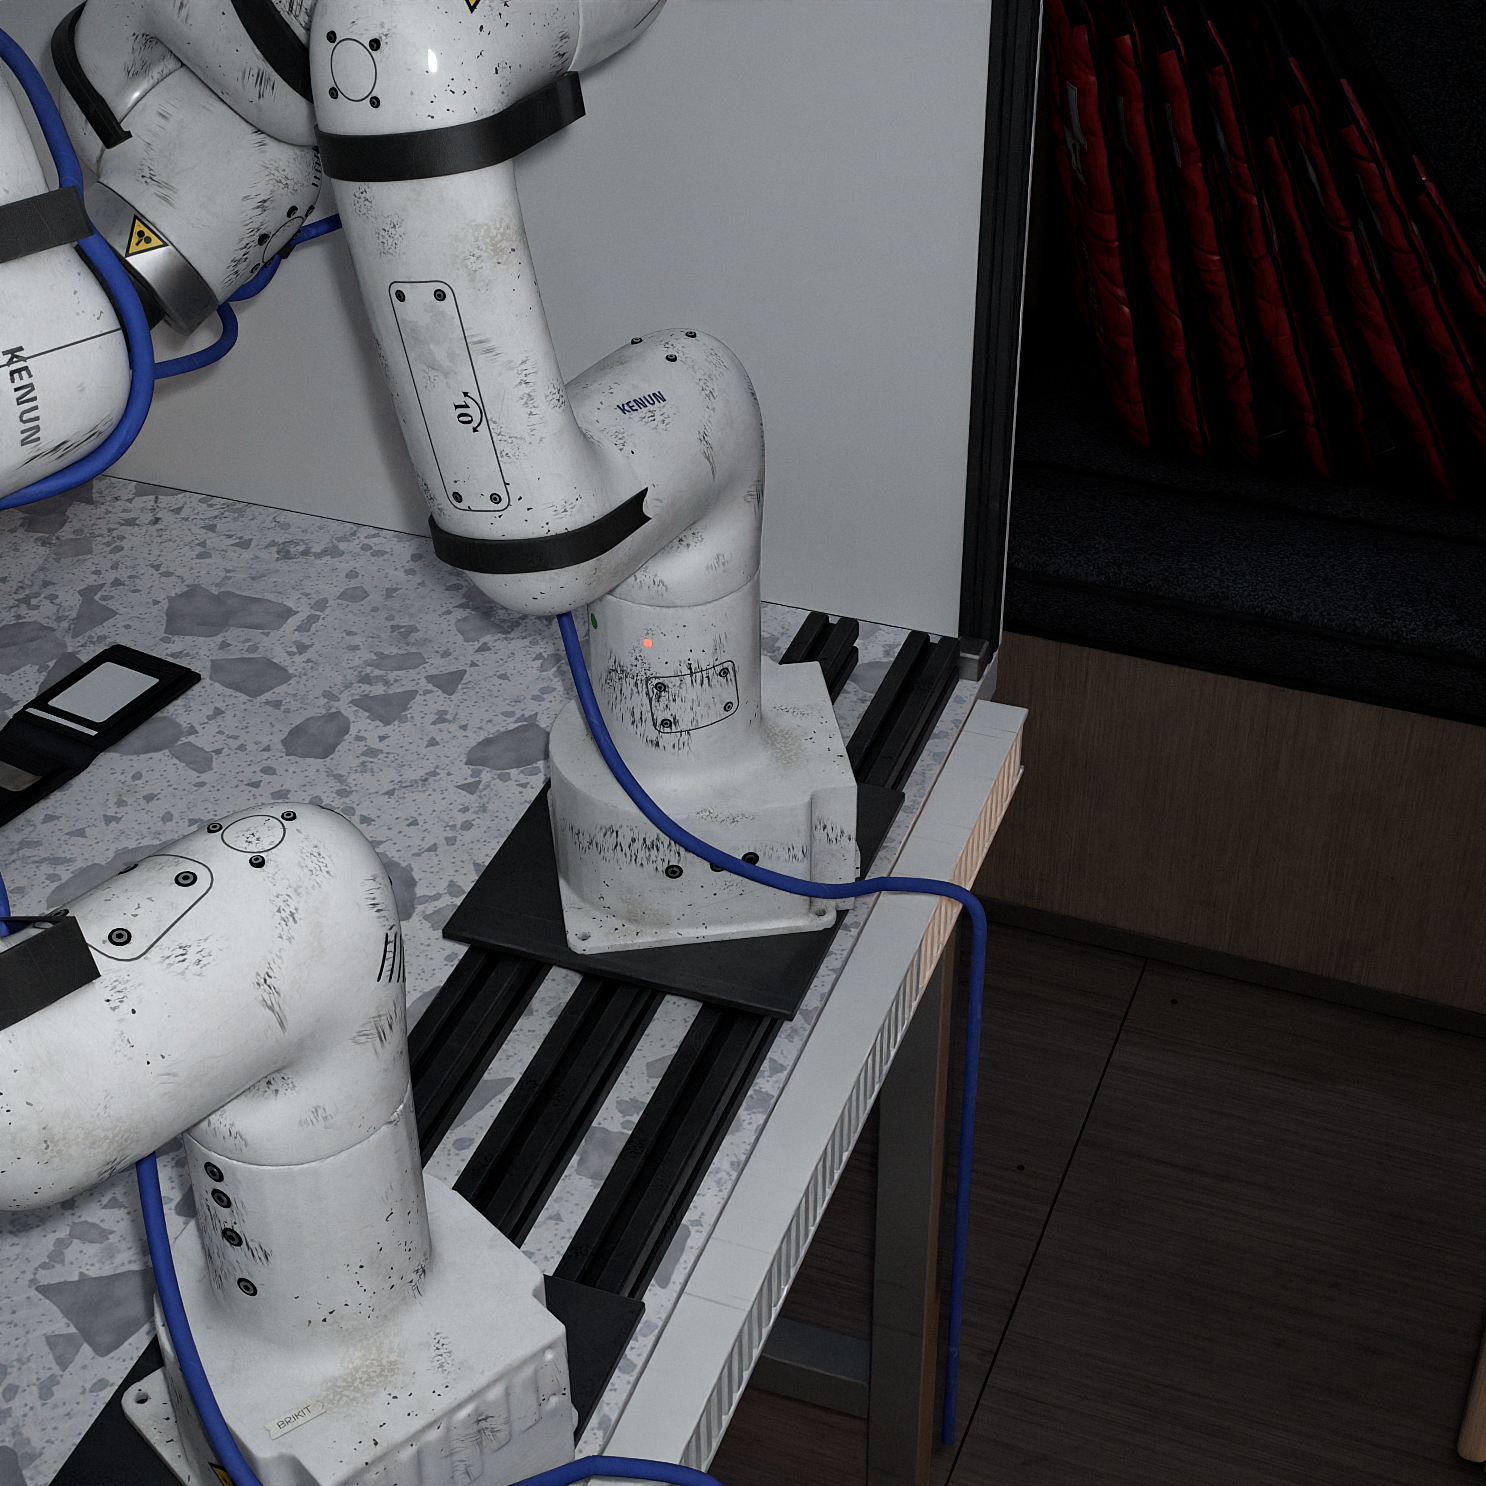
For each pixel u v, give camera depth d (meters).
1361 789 2.274
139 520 1.556
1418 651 2.156
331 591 1.487
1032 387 2.498
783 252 1.335
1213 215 2.168
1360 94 2.233
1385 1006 2.402
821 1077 1.149
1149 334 2.353
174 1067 0.738
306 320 1.473
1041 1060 2.362
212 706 1.391
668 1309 1.034
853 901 1.184
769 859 1.148
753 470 1.072
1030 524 2.283
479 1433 0.877
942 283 1.312
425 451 0.967
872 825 1.239
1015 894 2.498
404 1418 0.852
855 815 1.153
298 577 1.500
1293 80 2.046
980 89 1.243
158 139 1.107
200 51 1.051
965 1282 2.139
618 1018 1.134
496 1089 1.141
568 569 0.980
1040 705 2.354
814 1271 2.151
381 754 1.352
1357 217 2.115
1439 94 2.432
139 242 1.099
